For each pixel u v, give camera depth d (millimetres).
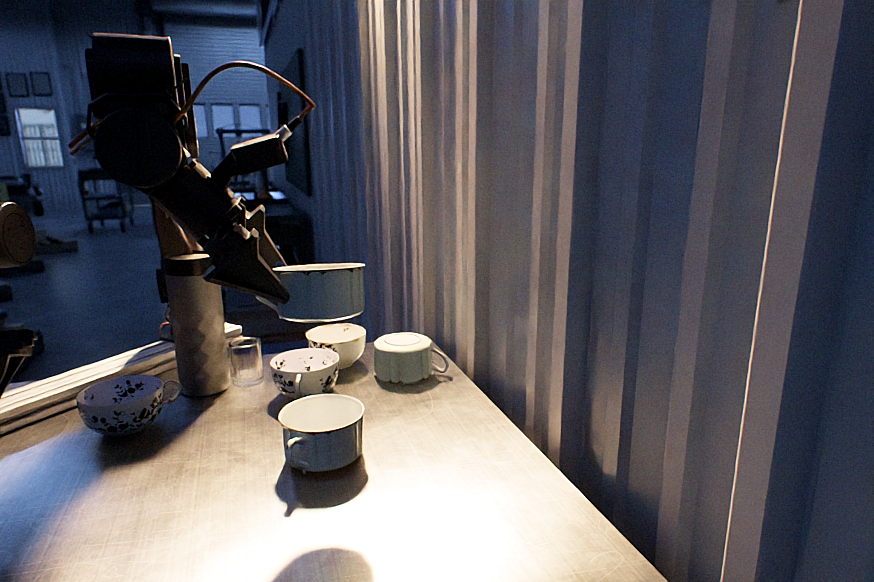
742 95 409
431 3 1000
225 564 506
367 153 1553
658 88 487
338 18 1849
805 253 352
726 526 460
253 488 617
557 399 659
